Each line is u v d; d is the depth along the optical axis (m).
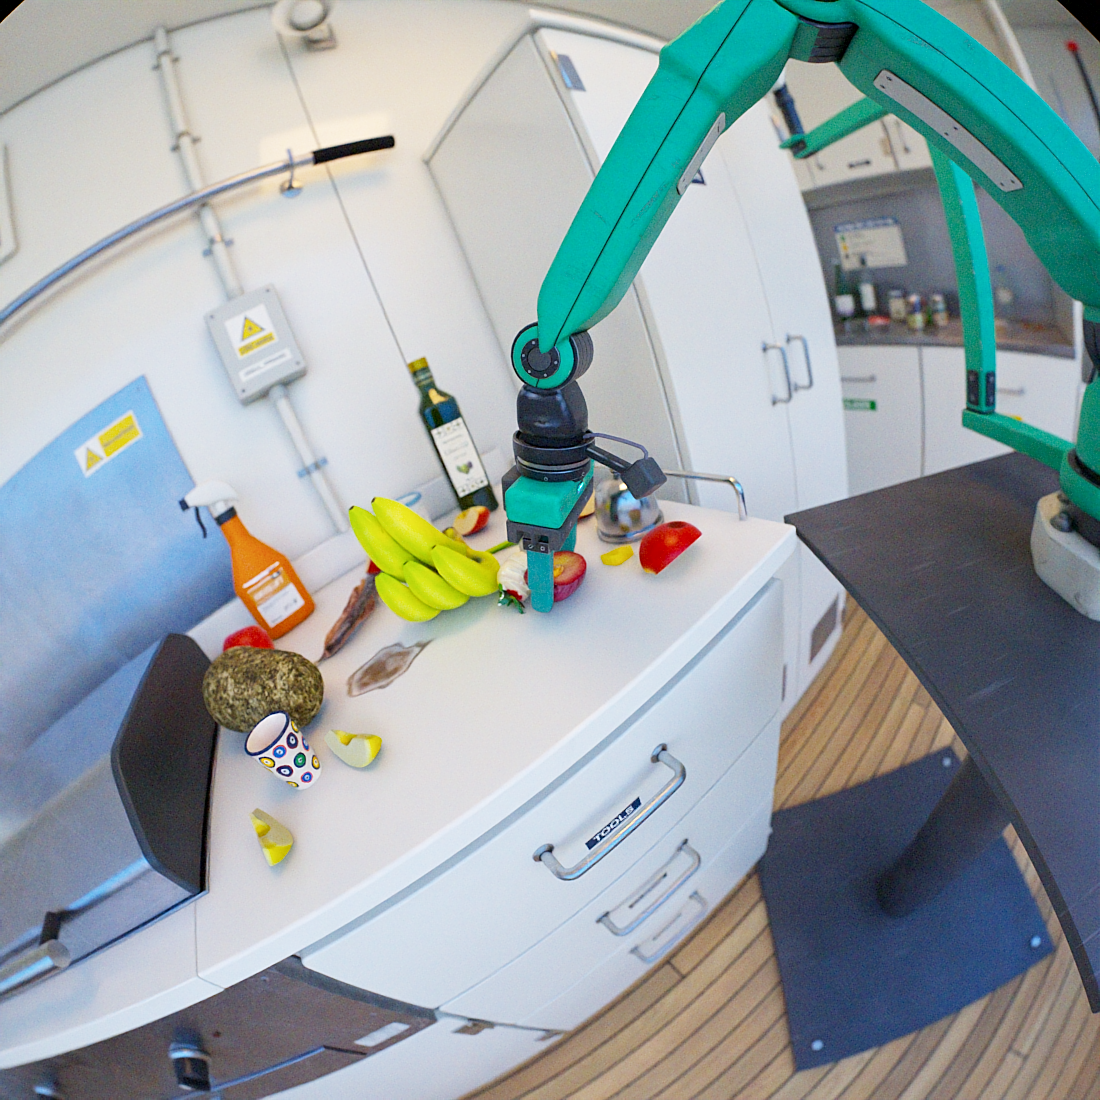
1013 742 0.156
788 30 0.091
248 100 0.377
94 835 0.196
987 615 0.234
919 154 0.616
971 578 0.270
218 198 0.442
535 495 0.329
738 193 0.524
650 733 0.361
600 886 0.405
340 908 0.219
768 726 0.526
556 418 0.315
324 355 0.648
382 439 0.749
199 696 0.443
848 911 0.632
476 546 0.636
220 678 0.362
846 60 0.105
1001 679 0.191
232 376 0.531
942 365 0.886
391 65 0.475
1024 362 0.644
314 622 0.617
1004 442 0.295
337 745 0.327
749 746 0.510
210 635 0.637
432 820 0.259
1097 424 0.143
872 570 0.337
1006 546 0.272
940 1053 0.264
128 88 0.220
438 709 0.357
